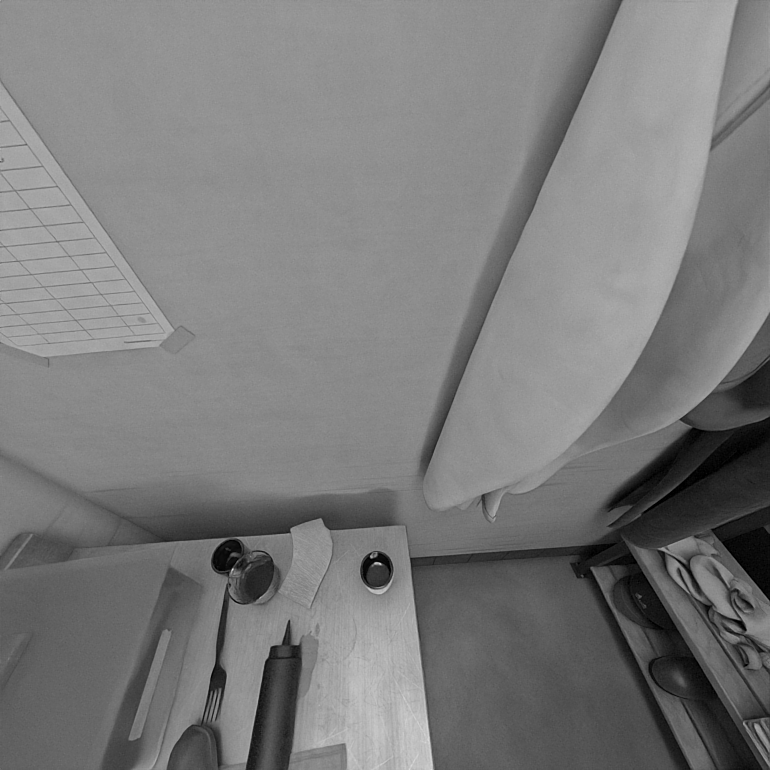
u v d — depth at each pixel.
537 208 0.219
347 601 0.518
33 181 0.242
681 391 0.302
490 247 0.301
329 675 0.452
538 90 0.219
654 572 0.887
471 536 1.023
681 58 0.145
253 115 0.220
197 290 0.318
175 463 0.572
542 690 1.017
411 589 0.526
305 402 0.461
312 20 0.190
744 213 0.224
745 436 0.566
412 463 0.622
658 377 0.321
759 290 0.222
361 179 0.253
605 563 1.118
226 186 0.252
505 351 0.271
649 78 0.153
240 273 0.307
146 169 0.240
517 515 0.892
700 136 0.155
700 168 0.161
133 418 0.467
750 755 0.807
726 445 0.600
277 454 0.568
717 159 0.215
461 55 0.204
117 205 0.257
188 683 0.453
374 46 0.199
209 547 0.593
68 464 0.555
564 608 1.174
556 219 0.204
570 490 0.773
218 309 0.336
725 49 0.143
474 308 0.353
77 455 0.535
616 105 0.165
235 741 0.409
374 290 0.329
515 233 0.292
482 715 0.982
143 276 0.304
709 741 0.828
